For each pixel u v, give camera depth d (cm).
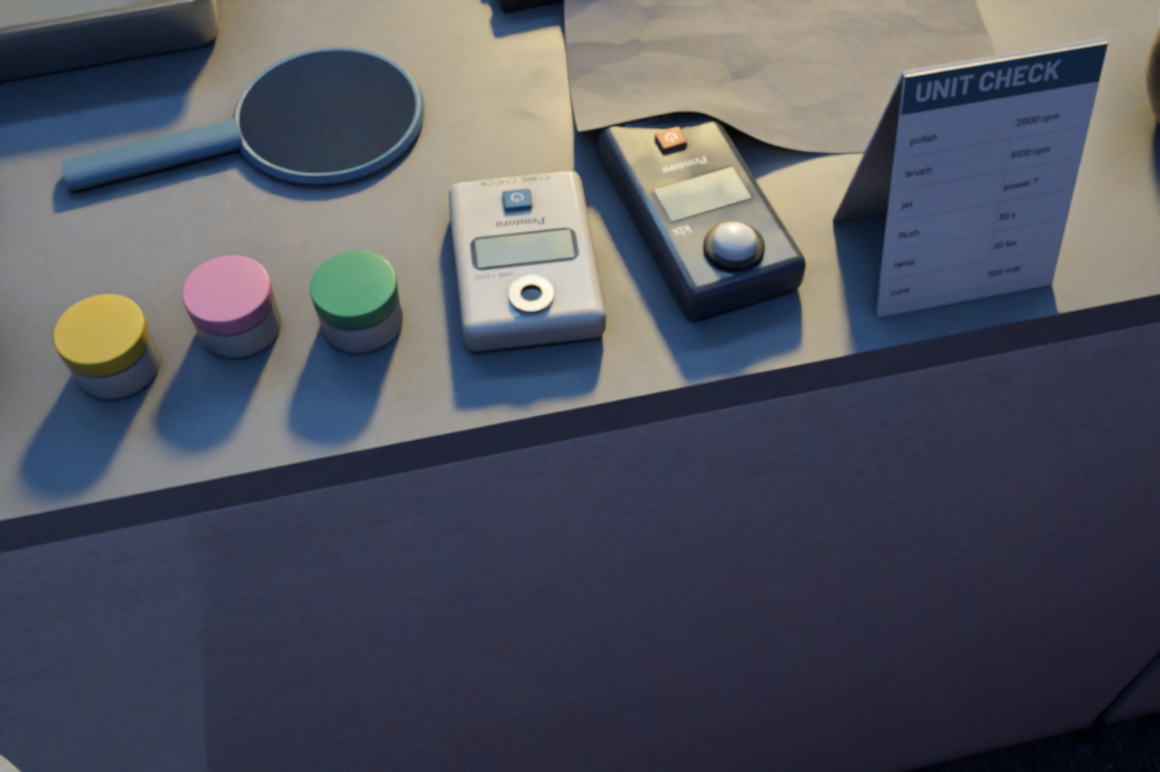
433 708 95.9
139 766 92.0
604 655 95.2
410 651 86.6
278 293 71.1
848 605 98.4
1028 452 83.6
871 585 96.1
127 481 64.1
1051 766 144.0
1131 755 144.7
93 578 69.4
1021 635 114.0
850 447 77.3
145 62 82.0
